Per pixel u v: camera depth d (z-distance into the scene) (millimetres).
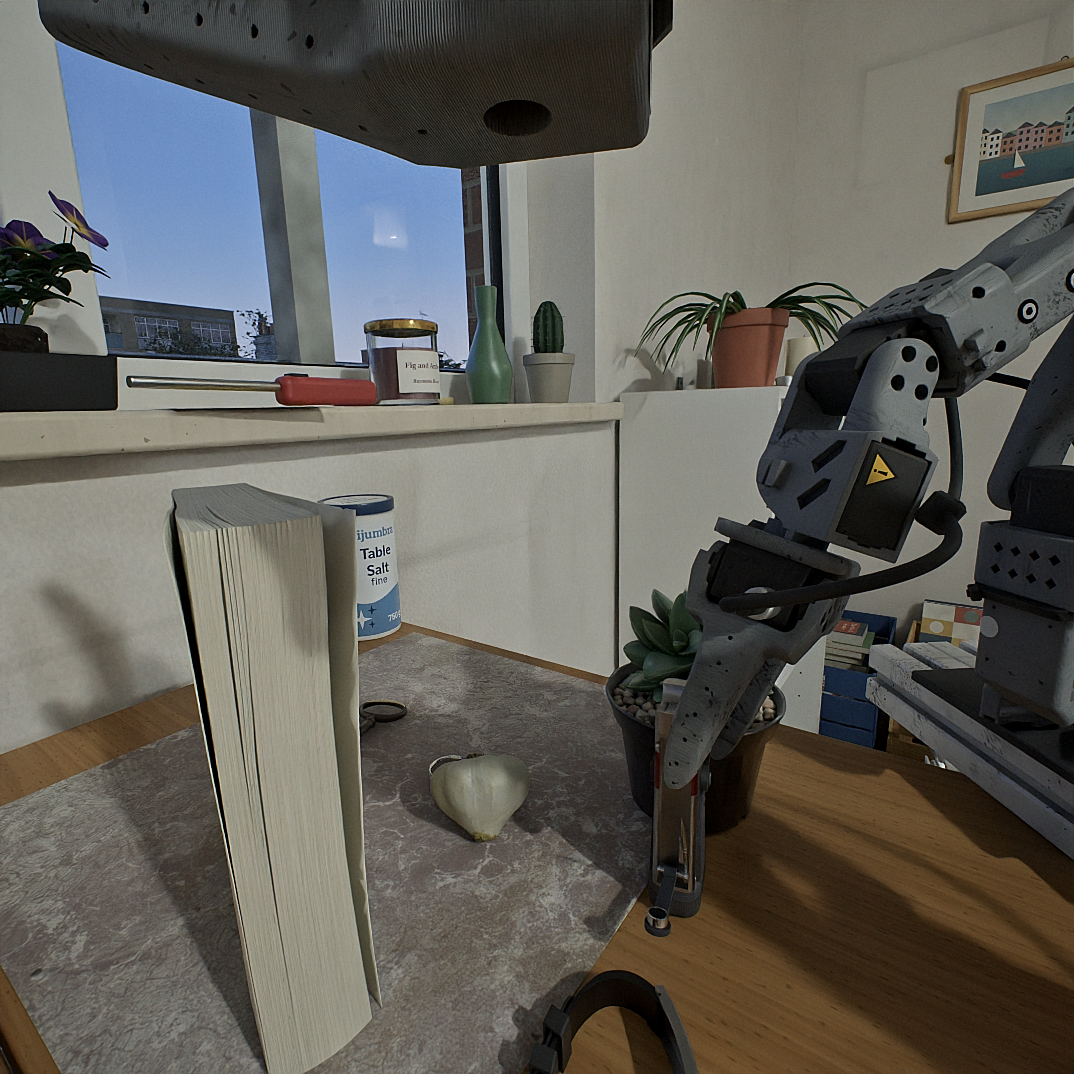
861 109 1725
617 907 250
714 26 1254
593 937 236
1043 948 226
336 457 605
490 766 283
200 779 346
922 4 1606
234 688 163
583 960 226
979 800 310
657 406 1009
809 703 1525
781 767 343
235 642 158
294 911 179
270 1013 181
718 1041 197
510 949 232
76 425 397
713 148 1314
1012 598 258
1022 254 217
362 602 543
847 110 1745
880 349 202
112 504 449
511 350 1026
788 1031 199
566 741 375
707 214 1324
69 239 514
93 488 438
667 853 246
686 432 988
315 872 182
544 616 948
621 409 1015
